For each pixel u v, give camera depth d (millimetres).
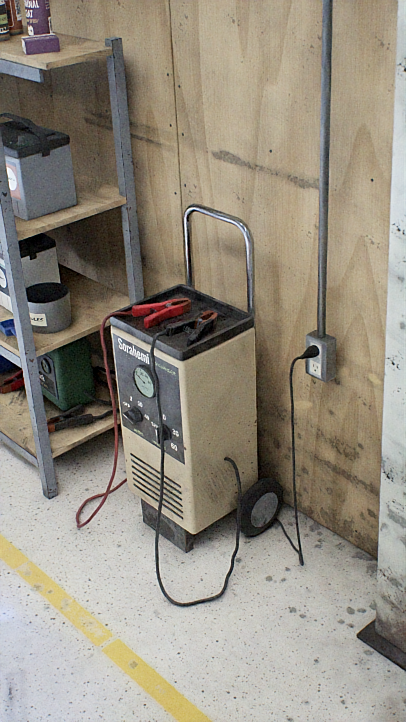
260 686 2254
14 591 2574
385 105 2010
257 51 2231
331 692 2229
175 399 2385
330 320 2390
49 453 2845
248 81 2291
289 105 2219
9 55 2483
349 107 2086
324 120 2061
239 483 2538
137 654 2359
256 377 2555
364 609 2455
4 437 2997
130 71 2621
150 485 2652
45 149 2520
